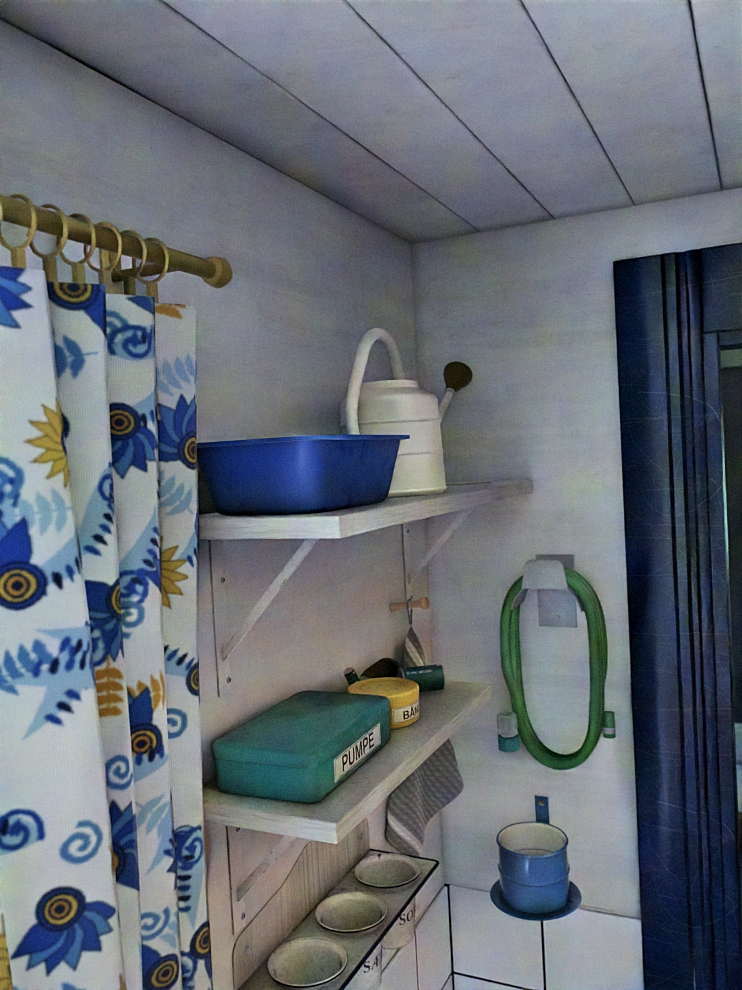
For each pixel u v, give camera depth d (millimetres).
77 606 535
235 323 914
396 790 1217
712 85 830
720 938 1224
